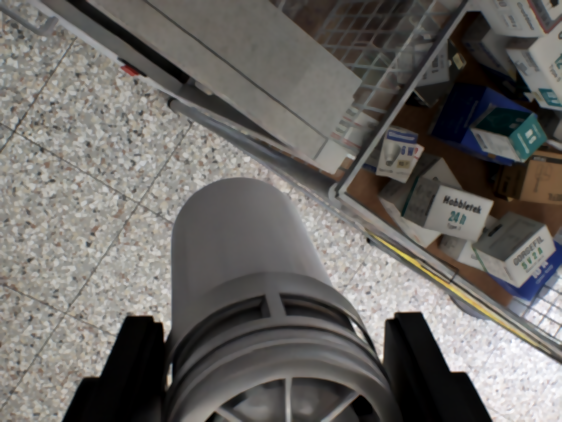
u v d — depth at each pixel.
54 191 1.321
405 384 0.108
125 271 1.426
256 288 0.114
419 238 1.000
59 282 1.378
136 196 1.388
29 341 1.389
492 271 1.033
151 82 1.011
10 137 1.261
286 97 0.445
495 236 1.019
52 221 1.336
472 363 1.908
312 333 0.103
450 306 1.813
